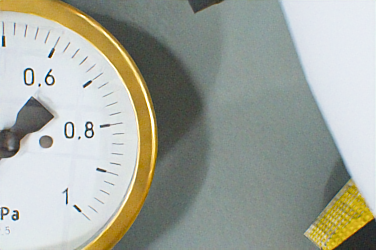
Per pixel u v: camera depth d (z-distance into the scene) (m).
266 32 0.196
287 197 0.204
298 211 0.205
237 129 0.198
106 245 0.165
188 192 0.198
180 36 0.191
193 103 0.195
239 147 0.199
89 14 0.186
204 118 0.196
